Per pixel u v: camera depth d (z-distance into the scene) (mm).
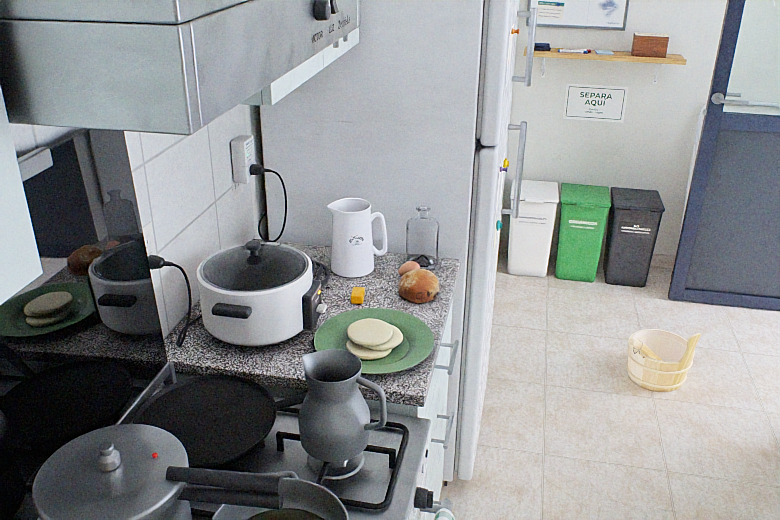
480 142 1966
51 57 595
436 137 1879
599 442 2640
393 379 1473
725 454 2583
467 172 1904
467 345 2142
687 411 2802
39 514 964
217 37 630
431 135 1880
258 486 994
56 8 575
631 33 3431
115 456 1015
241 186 1943
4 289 626
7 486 1127
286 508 1113
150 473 1017
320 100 1900
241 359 1531
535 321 3396
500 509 2346
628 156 3690
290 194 2040
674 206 3753
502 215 3974
